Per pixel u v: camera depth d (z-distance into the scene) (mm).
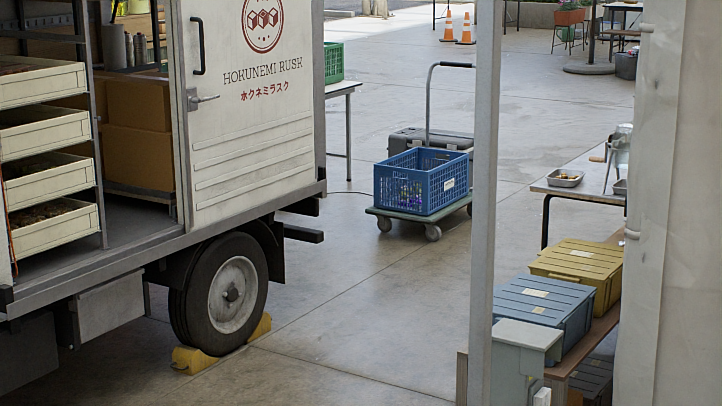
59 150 4277
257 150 4127
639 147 2568
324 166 4651
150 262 3835
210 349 4135
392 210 5778
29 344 3335
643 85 2518
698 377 2681
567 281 3349
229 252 4136
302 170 4431
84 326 3488
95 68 4935
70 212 3443
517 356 2596
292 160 4360
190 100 3727
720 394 2676
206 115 3824
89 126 3457
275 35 4122
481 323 1596
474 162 1530
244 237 4220
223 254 4105
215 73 3833
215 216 3961
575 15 13074
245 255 4238
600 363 3651
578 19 13211
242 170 4061
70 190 3426
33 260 3491
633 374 2734
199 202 3865
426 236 5726
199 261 4017
